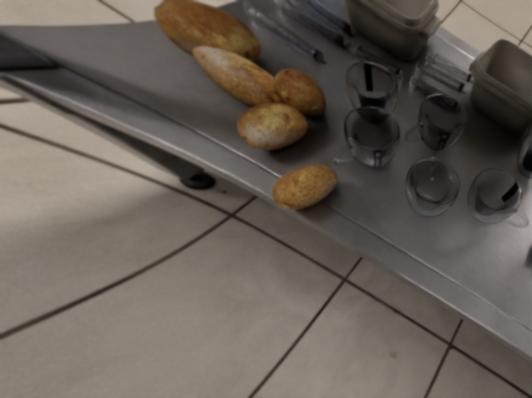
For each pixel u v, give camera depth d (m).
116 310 0.611
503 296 0.514
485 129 0.671
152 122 0.507
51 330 0.598
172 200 0.694
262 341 0.616
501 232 0.568
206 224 0.685
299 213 0.493
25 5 0.806
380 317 0.679
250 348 0.608
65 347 0.591
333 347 0.635
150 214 0.677
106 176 0.695
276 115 0.486
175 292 0.628
